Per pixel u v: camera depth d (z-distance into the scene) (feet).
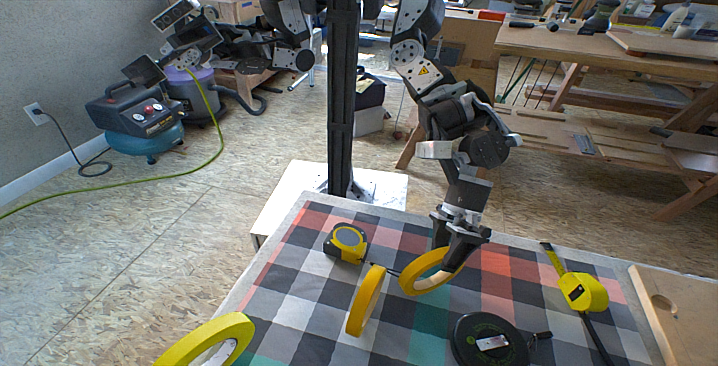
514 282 1.825
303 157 6.708
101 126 5.746
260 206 5.502
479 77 4.884
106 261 4.483
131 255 4.583
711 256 5.170
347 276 1.795
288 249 1.920
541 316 1.670
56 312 3.886
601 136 5.949
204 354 1.440
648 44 4.308
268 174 6.200
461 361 1.412
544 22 5.622
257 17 9.188
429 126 1.511
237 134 7.272
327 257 1.888
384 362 1.452
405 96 9.410
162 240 4.821
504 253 1.985
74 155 5.722
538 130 5.830
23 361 3.454
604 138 5.895
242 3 6.972
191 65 1.845
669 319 1.634
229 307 1.619
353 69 2.380
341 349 1.486
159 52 7.335
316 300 1.670
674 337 1.560
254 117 7.931
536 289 1.796
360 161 6.707
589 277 1.687
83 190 5.524
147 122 5.580
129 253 4.608
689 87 6.866
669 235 5.493
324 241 1.834
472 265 1.900
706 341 1.553
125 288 4.181
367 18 2.038
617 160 5.401
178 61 1.822
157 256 4.594
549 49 4.285
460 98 1.551
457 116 1.540
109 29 6.145
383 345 1.511
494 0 11.961
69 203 5.312
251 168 6.318
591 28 5.192
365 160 6.746
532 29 5.150
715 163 5.383
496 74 4.827
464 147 1.502
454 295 1.738
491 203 5.891
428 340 1.541
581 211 5.854
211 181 5.946
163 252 4.653
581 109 9.370
